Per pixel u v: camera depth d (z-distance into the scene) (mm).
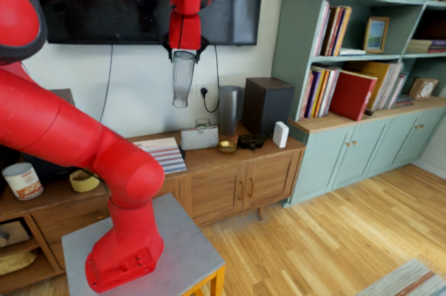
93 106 1111
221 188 1125
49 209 781
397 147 1850
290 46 1255
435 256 1339
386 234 1456
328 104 1390
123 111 1184
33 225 793
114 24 926
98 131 432
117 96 1136
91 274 623
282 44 1310
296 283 1153
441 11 1850
